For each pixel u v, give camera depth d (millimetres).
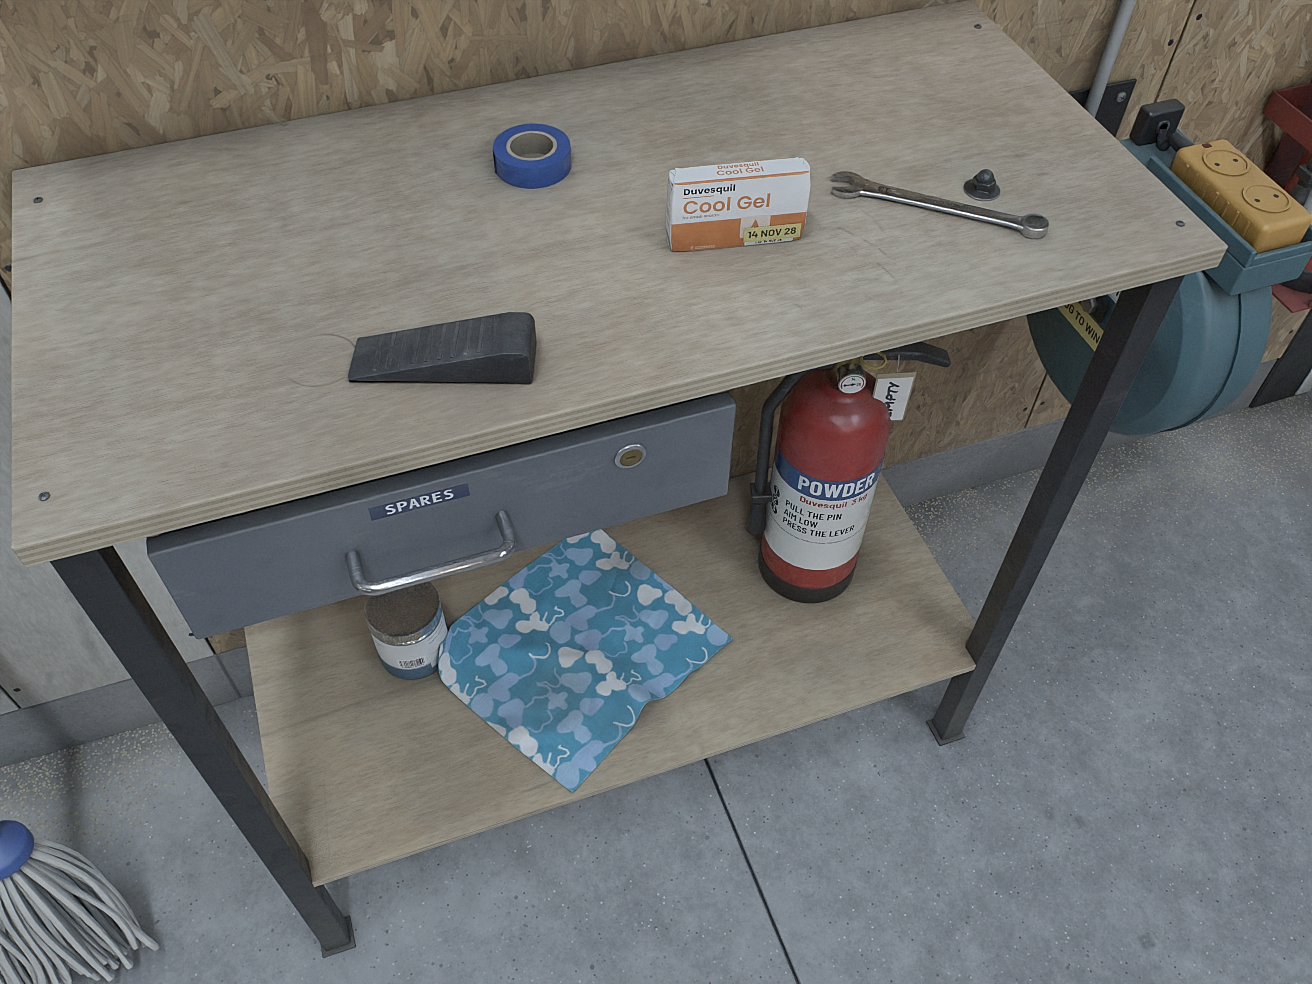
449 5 924
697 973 1343
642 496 865
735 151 929
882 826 1461
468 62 967
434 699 1336
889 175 912
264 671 1357
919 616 1420
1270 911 1399
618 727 1315
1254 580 1715
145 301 804
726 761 1515
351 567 786
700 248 846
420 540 812
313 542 774
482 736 1307
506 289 818
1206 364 1094
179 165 906
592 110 964
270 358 770
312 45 910
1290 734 1552
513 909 1387
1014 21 1136
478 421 736
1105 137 950
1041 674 1606
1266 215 1000
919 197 884
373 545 798
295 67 919
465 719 1320
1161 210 888
